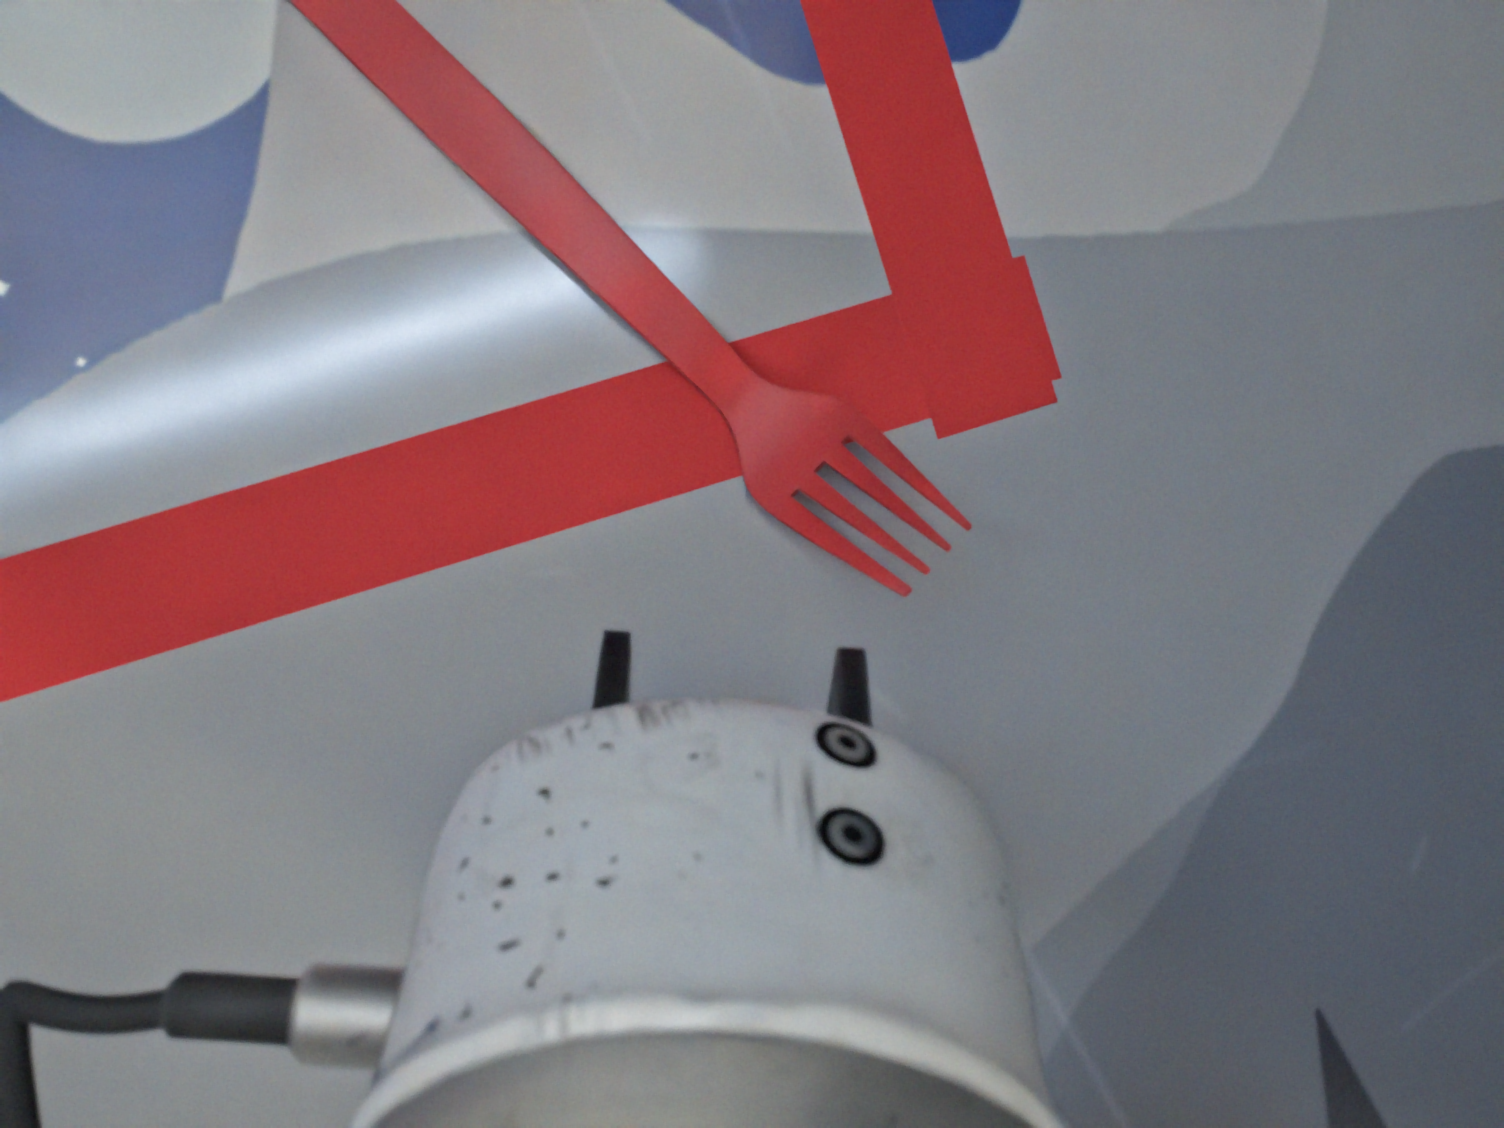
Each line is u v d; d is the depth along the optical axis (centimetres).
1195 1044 28.1
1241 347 28.7
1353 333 28.9
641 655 27.6
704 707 16.4
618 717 16.3
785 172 28.1
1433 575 28.9
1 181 27.0
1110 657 28.3
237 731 26.9
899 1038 11.7
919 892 14.7
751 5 28.2
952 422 28.2
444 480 27.4
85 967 26.6
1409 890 28.6
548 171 27.1
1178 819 28.3
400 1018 14.3
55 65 27.1
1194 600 28.5
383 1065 13.9
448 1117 11.5
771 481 27.2
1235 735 28.4
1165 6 28.8
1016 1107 12.2
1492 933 28.7
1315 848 28.5
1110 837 28.2
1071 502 28.3
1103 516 28.4
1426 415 29.0
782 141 28.1
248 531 27.1
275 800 26.9
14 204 27.0
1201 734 28.4
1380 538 28.8
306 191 27.4
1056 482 28.3
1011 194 28.5
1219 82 28.9
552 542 27.5
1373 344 28.9
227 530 27.0
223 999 15.0
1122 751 28.2
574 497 27.6
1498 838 28.8
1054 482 28.3
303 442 27.2
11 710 26.6
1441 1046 28.5
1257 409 28.7
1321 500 28.7
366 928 27.0
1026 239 28.5
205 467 27.1
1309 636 28.6
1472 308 29.1
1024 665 28.1
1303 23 29.1
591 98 27.9
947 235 28.3
